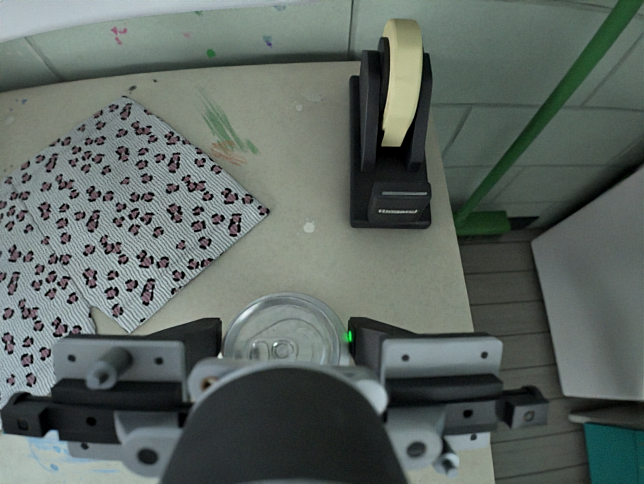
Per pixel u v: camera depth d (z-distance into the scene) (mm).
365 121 336
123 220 368
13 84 456
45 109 424
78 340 113
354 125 392
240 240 366
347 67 447
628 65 484
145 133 405
